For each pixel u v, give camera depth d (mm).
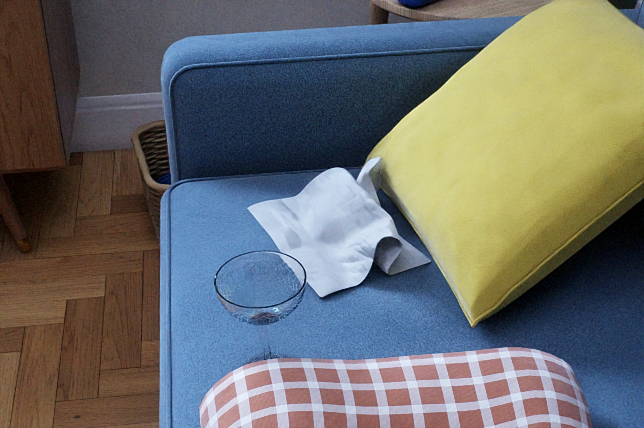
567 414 1205
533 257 1396
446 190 1489
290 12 2546
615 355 1390
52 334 2123
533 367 1258
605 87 1428
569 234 1395
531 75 1513
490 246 1405
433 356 1286
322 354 1405
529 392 1223
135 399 1976
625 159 1376
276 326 1443
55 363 2057
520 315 1451
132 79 2591
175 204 1701
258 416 1194
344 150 1785
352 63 1717
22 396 1988
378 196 1683
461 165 1493
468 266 1417
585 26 1540
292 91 1721
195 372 1380
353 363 1277
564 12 1588
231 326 1442
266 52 1711
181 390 1365
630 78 1424
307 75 1714
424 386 1245
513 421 1202
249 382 1238
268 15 2544
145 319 2154
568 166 1397
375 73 1723
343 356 1403
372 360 1283
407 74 1728
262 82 1711
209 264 1543
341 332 1438
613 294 1481
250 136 1755
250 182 1732
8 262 2310
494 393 1232
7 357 2072
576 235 1394
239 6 2525
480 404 1225
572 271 1522
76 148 2655
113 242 2361
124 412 1951
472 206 1441
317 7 2546
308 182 1723
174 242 1620
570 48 1507
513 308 1461
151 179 2238
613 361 1382
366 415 1212
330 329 1443
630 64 1440
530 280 1410
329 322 1452
